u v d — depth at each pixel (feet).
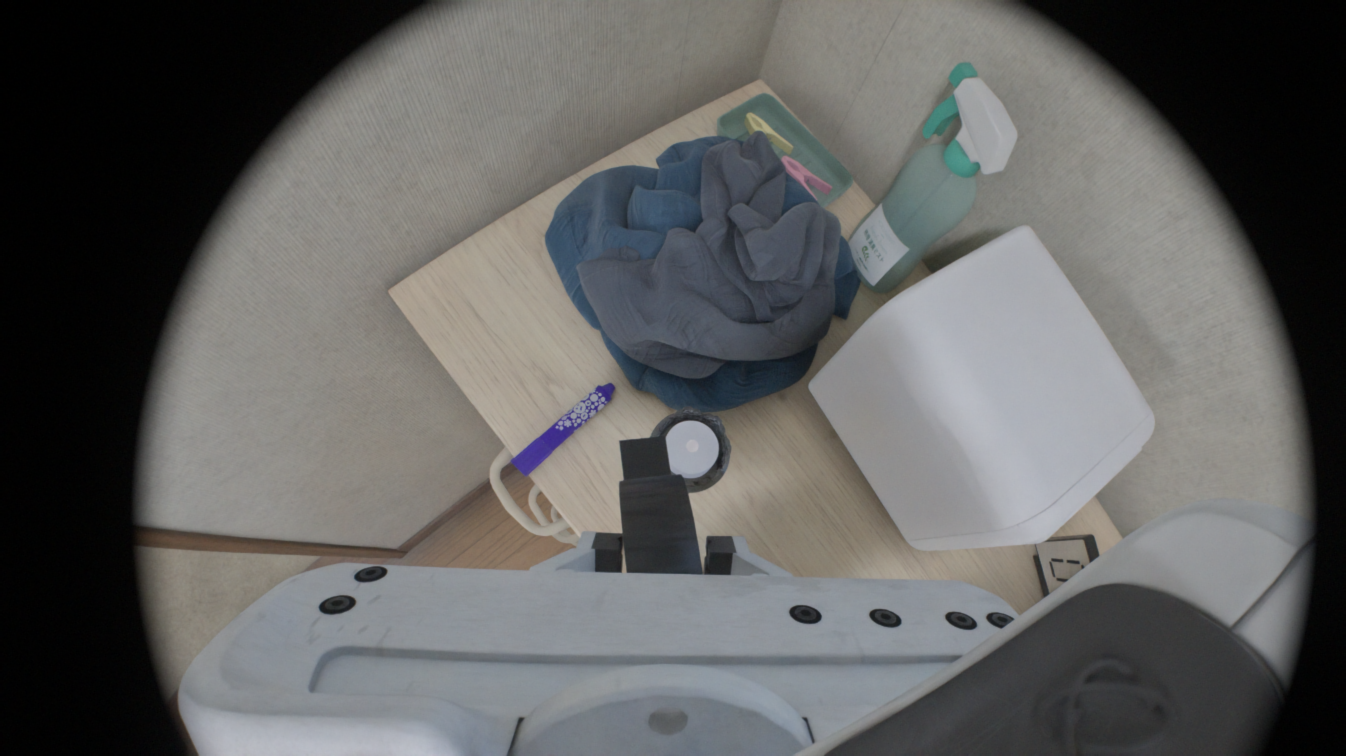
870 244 1.657
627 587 0.438
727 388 1.562
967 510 1.276
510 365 1.557
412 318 1.514
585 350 1.603
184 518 1.612
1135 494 1.776
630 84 1.493
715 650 0.370
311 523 2.436
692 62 1.573
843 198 1.830
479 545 3.999
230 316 1.161
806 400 1.721
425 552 3.918
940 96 1.392
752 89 1.815
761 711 0.277
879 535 1.721
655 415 1.623
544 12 1.067
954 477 1.249
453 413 2.613
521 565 4.042
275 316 1.292
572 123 1.487
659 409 1.627
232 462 1.624
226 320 1.159
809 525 1.680
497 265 1.578
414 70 0.982
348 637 0.340
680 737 0.277
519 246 1.597
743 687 0.283
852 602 0.447
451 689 0.319
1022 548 1.819
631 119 1.646
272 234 1.072
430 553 3.924
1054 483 1.143
